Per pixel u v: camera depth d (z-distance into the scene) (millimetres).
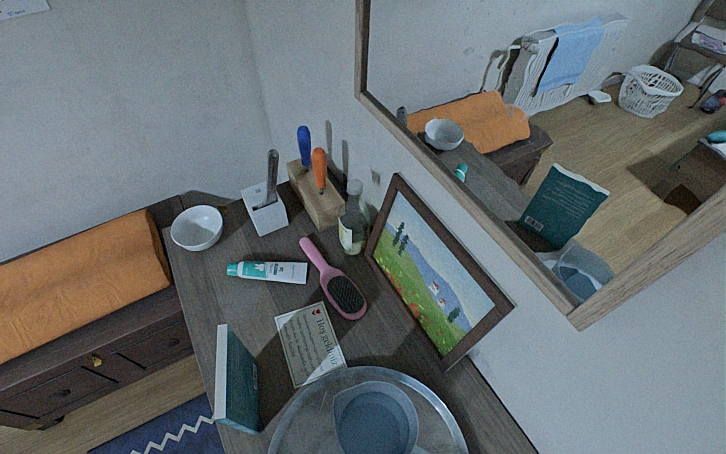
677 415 296
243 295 709
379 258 734
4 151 1018
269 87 1221
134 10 953
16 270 1061
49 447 1203
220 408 405
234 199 1708
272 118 1373
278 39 921
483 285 484
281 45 918
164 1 977
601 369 363
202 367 617
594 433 408
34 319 976
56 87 980
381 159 656
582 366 388
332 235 810
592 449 422
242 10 1111
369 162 711
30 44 874
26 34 855
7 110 949
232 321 674
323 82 759
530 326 449
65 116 1049
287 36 848
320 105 833
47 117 1022
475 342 525
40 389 1043
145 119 1200
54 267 1090
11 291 1031
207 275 736
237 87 1301
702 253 234
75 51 944
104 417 1282
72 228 1339
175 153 1360
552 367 438
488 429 564
